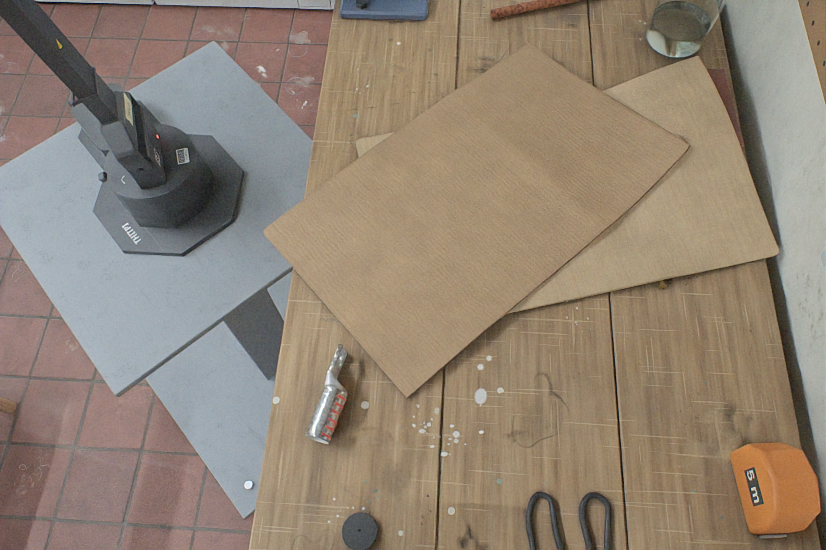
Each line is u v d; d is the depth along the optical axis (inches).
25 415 61.42
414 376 25.14
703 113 28.65
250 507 56.91
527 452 24.11
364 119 30.93
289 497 23.61
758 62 30.64
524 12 33.45
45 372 63.20
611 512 22.99
